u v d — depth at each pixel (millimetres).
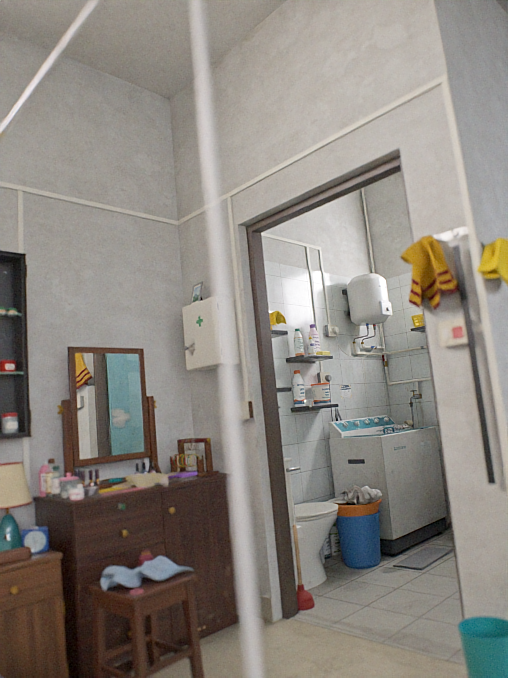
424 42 2063
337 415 3875
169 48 2904
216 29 2791
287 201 2591
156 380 2940
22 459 2364
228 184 2910
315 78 2475
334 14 2403
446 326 1925
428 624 2320
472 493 1863
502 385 1817
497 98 2387
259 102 2752
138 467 2593
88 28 2689
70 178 2779
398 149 2152
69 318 2642
